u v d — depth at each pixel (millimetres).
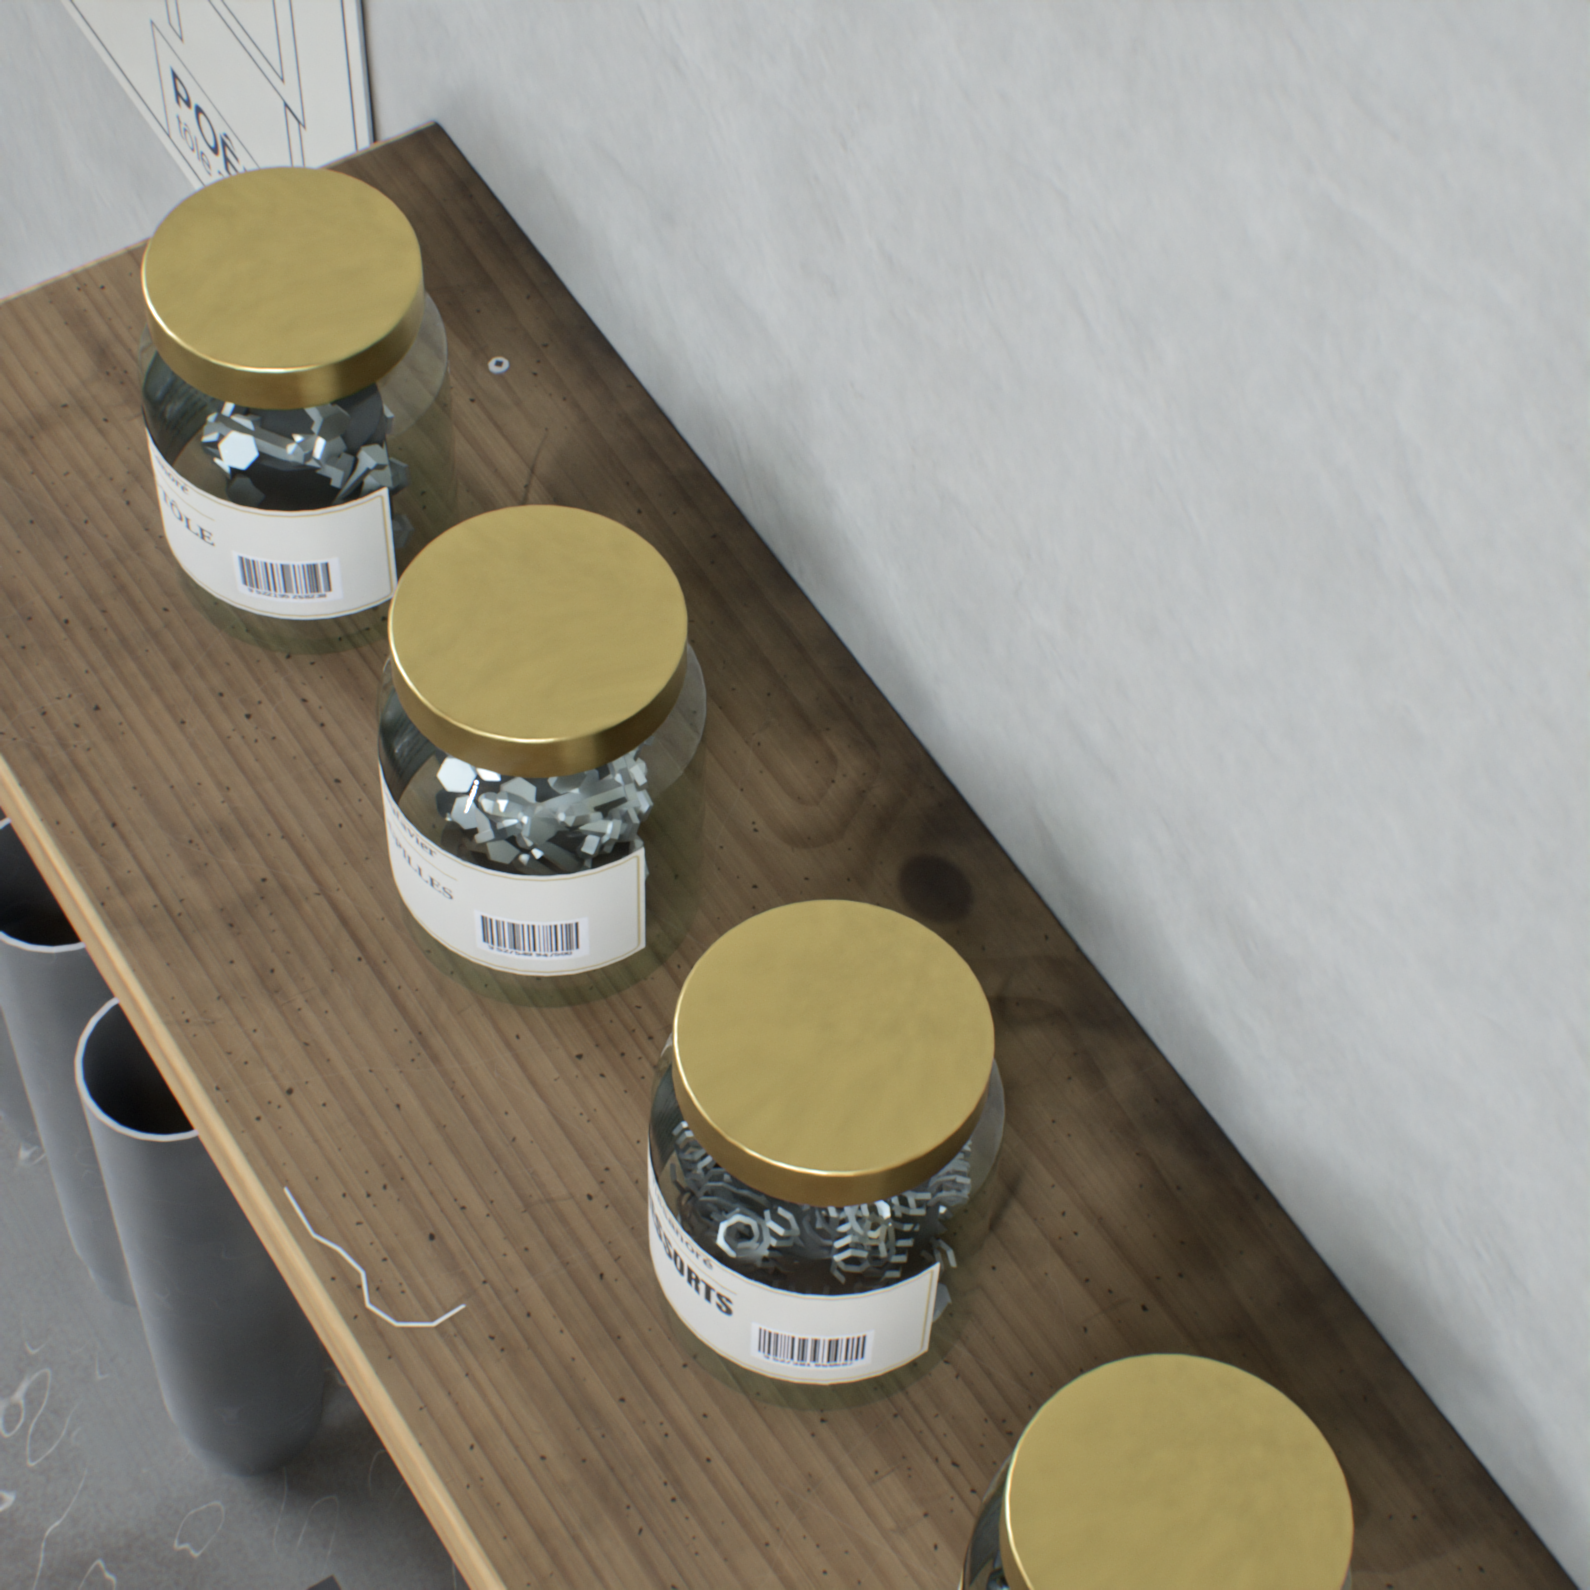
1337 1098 773
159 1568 1641
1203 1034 821
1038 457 764
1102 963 856
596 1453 786
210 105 1201
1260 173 633
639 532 930
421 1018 847
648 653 776
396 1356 798
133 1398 1688
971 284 755
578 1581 770
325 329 826
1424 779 677
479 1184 823
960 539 819
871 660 901
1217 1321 807
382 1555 1647
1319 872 733
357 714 896
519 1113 834
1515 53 551
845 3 749
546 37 909
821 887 870
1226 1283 813
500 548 792
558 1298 807
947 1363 800
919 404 806
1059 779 830
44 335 963
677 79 846
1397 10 574
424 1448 786
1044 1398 796
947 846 878
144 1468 1669
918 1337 772
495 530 794
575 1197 822
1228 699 735
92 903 863
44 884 1521
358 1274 810
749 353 882
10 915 1516
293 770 886
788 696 902
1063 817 837
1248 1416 681
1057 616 791
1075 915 857
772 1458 787
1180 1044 836
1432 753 670
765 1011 728
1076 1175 827
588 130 912
